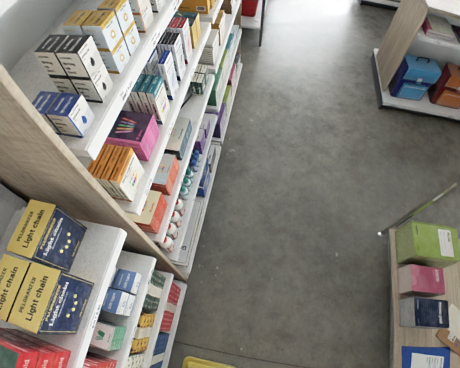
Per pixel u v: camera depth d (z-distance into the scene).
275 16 3.149
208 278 1.711
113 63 0.568
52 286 0.476
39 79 0.595
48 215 0.546
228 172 2.090
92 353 0.802
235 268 1.740
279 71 2.651
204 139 1.584
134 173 0.752
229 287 1.683
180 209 1.328
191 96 1.379
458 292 1.479
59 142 0.432
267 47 2.842
